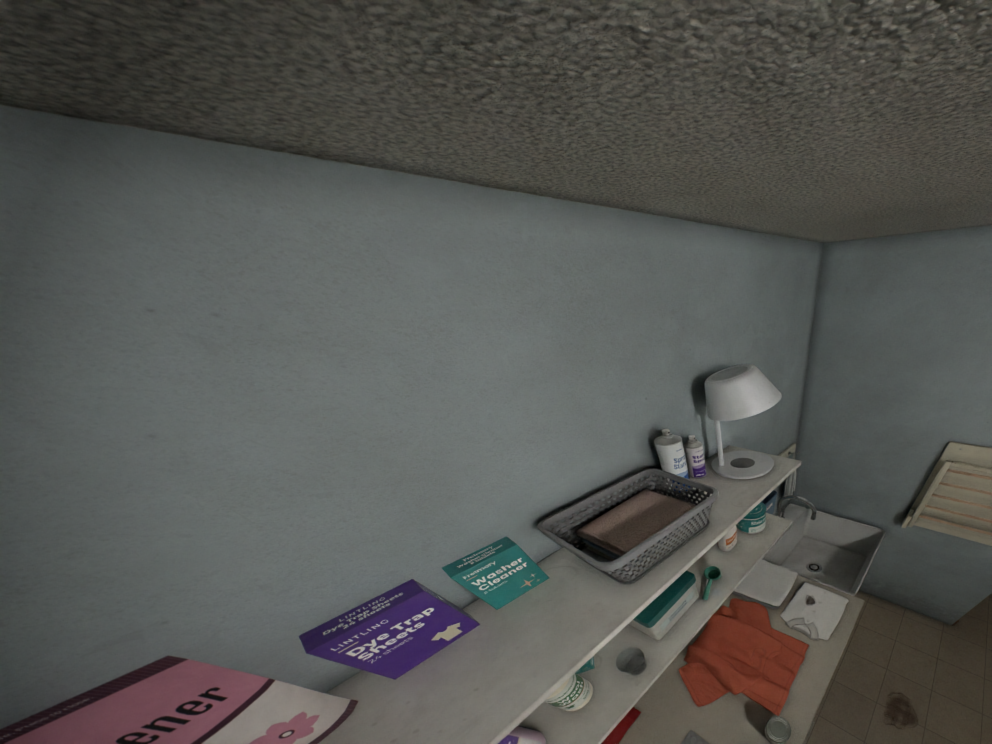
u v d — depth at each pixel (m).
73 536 0.270
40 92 0.189
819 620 1.285
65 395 0.246
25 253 0.218
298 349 0.323
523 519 0.600
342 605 0.434
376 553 0.441
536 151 0.298
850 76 0.212
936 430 1.304
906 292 1.059
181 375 0.279
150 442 0.280
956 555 1.675
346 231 0.317
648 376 0.703
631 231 0.545
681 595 0.822
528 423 0.536
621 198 0.459
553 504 0.640
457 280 0.396
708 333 0.803
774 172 0.384
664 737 0.978
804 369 1.392
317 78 0.189
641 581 0.609
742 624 1.224
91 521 0.274
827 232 0.859
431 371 0.411
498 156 0.304
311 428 0.350
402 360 0.386
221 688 0.332
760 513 1.100
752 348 0.993
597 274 0.528
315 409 0.347
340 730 0.416
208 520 0.321
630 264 0.567
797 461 0.995
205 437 0.301
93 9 0.140
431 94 0.209
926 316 1.074
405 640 0.457
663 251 0.609
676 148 0.306
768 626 1.275
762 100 0.234
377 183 0.321
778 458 1.018
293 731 0.379
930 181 0.451
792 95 0.230
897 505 1.653
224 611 0.353
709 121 0.260
